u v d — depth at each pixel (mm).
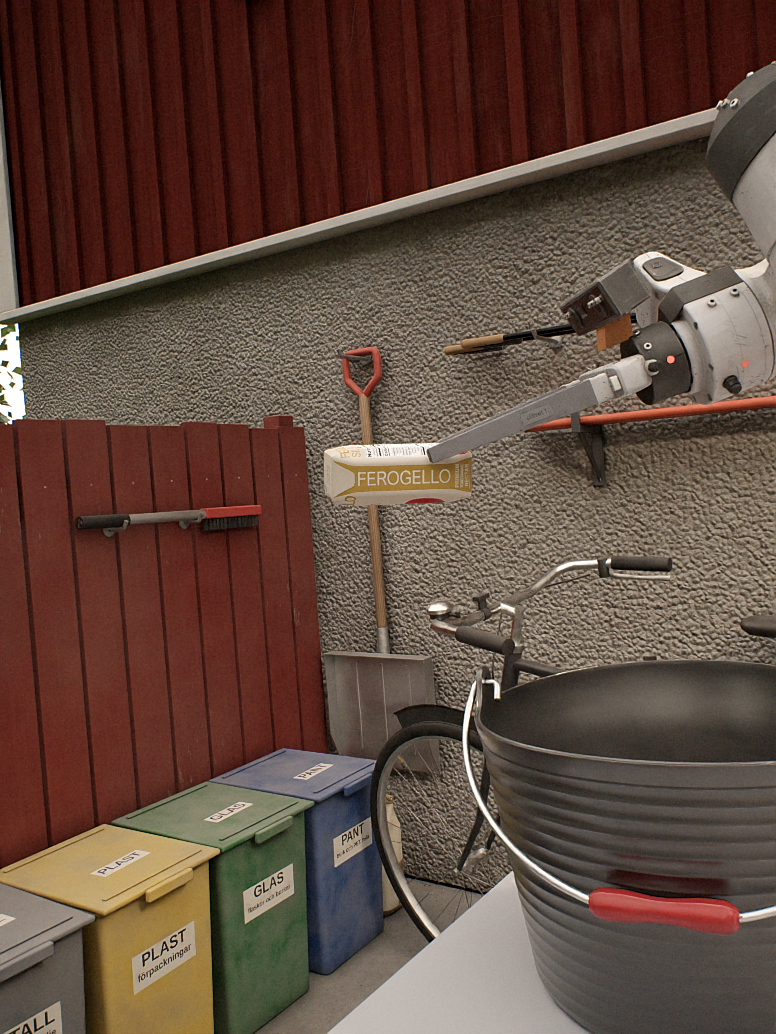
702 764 578
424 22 2600
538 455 2523
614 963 635
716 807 580
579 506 2463
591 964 650
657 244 2298
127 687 2306
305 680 2859
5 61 3675
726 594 2259
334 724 2909
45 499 2116
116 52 3302
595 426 2375
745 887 590
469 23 2520
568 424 2325
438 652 2748
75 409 3652
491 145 2507
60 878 1874
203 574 2518
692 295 647
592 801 615
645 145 2246
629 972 629
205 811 2213
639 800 596
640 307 727
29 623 2088
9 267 3715
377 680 2829
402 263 2730
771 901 592
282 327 3015
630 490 2378
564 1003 689
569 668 2510
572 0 2327
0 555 2016
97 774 2202
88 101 3406
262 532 2724
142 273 3258
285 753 2657
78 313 3600
